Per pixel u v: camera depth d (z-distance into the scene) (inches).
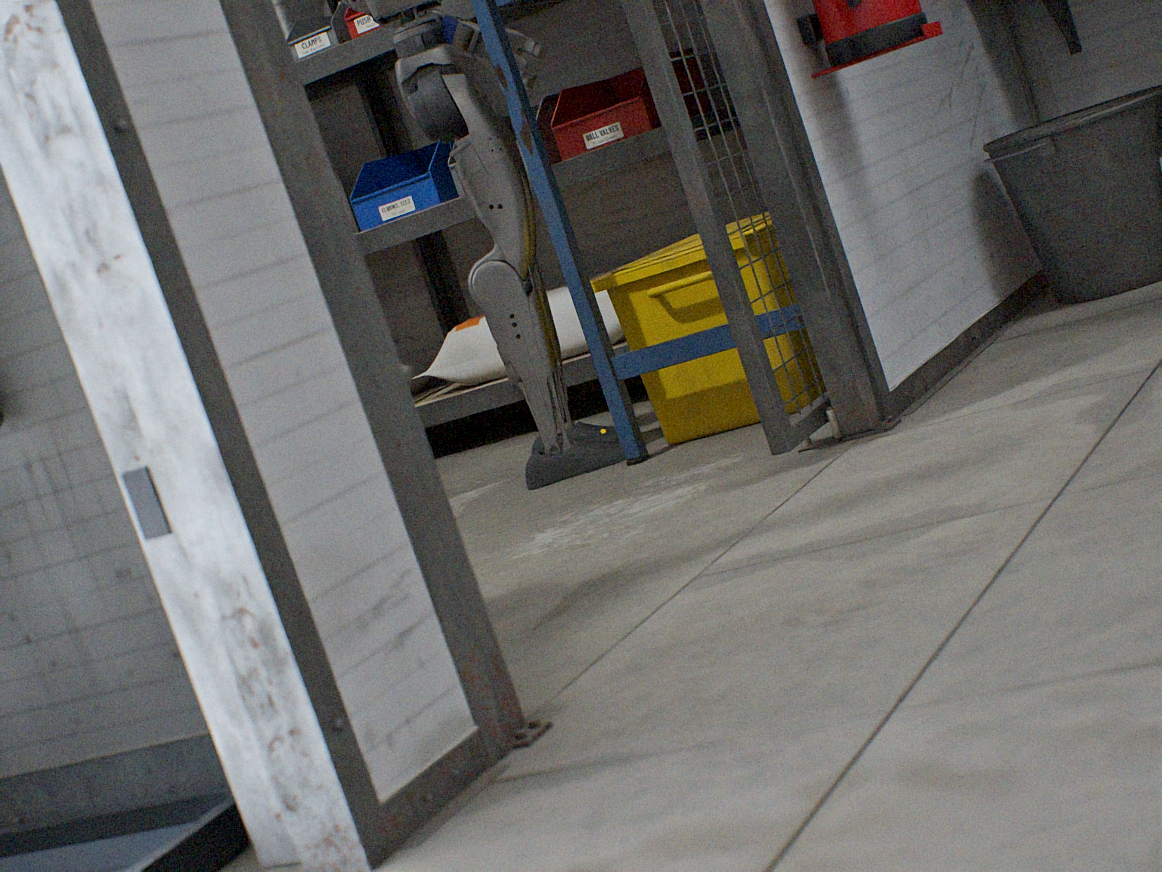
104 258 61.74
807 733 62.31
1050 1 151.72
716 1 109.12
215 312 63.38
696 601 85.59
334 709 63.70
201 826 68.08
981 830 49.83
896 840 51.08
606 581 96.36
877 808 53.79
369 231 168.19
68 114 60.95
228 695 66.37
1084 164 130.78
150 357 61.94
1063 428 95.52
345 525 66.65
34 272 72.78
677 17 168.71
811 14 115.71
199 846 68.58
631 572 96.46
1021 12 156.54
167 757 75.84
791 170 109.96
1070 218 132.53
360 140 184.76
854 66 122.66
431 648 69.25
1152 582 65.76
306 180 69.28
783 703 66.37
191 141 64.39
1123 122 129.86
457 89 131.50
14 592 77.14
